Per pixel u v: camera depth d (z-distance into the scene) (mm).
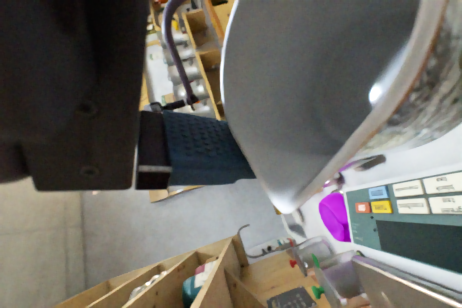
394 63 95
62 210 1724
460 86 51
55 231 1602
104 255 1793
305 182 62
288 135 99
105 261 1776
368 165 320
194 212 1894
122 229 1864
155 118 82
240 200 1918
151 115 83
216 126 91
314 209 635
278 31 89
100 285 1121
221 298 514
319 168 66
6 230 1283
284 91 111
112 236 1846
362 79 108
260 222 1842
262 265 1089
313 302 565
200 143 74
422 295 186
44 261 1448
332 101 125
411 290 198
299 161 76
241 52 88
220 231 1828
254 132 90
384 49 98
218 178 74
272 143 87
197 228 1844
